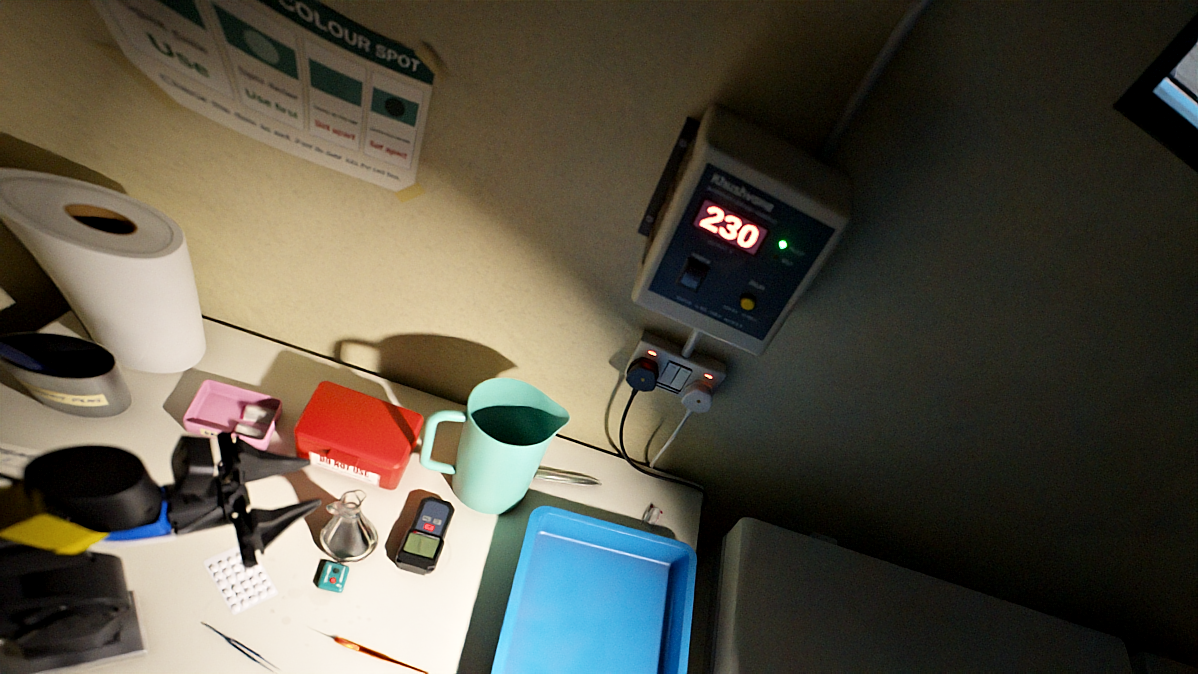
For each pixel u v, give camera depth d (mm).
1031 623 1655
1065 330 1150
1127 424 1324
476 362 1220
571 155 925
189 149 902
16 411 932
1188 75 7555
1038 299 1102
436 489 1173
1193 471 1431
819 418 1318
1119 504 1523
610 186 961
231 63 819
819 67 835
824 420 1323
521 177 949
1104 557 1693
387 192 958
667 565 1312
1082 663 1674
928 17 784
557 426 1120
